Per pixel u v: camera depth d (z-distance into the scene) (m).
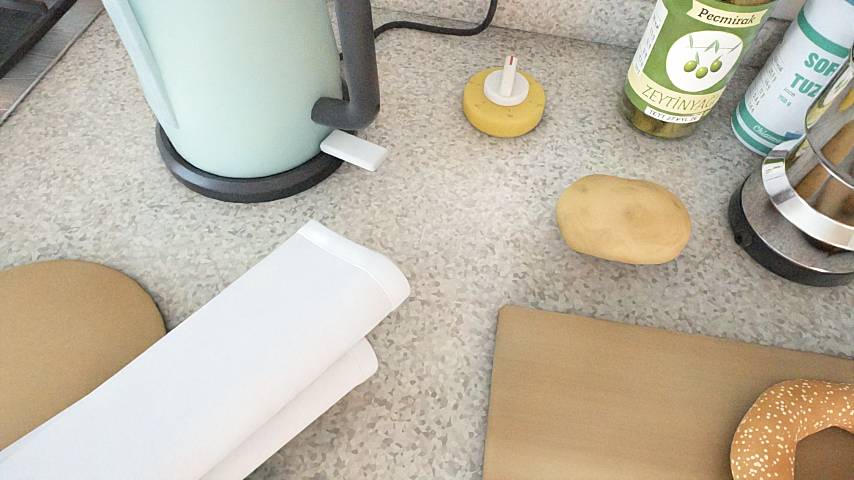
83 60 0.516
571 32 0.547
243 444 0.260
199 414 0.240
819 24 0.386
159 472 0.227
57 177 0.440
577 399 0.338
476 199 0.440
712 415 0.335
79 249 0.405
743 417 0.335
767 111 0.445
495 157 0.465
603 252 0.386
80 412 0.276
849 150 0.319
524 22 0.549
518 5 0.535
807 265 0.384
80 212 0.422
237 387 0.245
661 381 0.346
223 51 0.334
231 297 0.305
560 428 0.328
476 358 0.367
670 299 0.396
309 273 0.300
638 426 0.330
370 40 0.326
